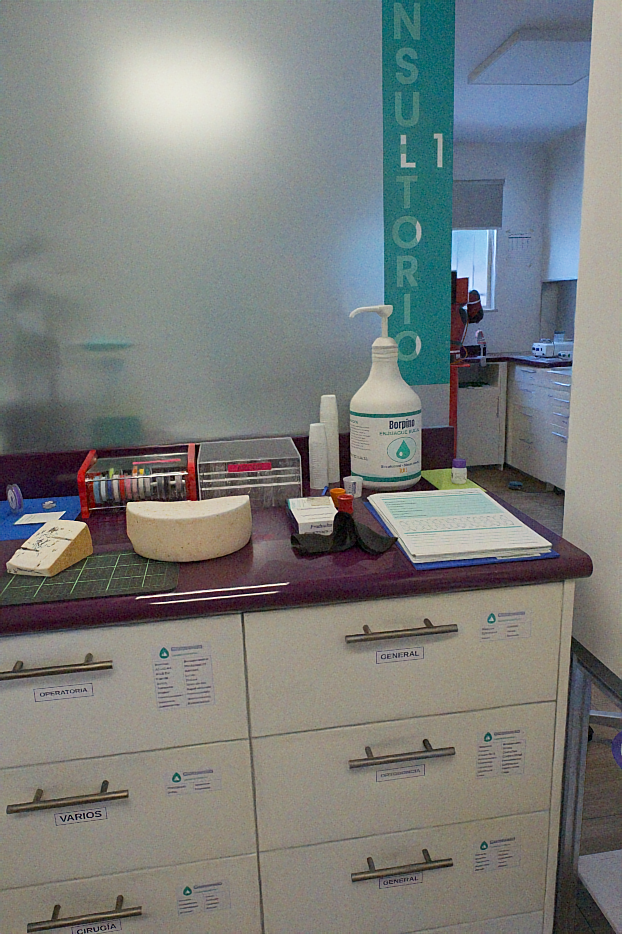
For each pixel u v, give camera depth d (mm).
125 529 1205
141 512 1041
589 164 989
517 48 3009
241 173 1373
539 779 1104
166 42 1298
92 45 1281
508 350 5411
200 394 1465
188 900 1057
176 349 1435
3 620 885
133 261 1381
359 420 1374
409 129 1401
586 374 1036
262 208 1394
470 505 1207
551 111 4191
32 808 940
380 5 1338
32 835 989
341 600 953
